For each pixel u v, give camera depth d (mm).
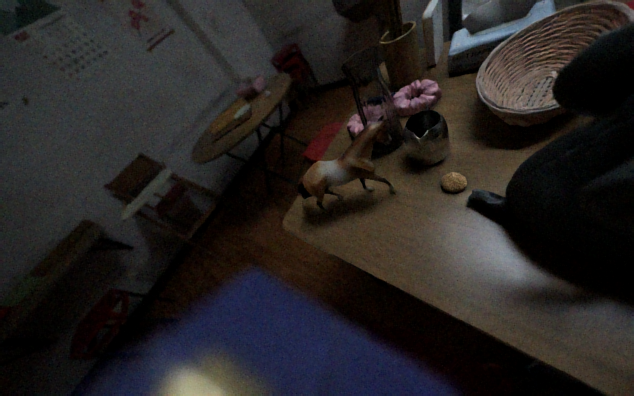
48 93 1311
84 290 1539
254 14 2240
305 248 1340
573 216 184
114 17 1488
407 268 300
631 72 148
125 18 1531
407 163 412
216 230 2032
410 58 511
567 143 186
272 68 2555
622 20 279
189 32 1849
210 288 1579
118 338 1719
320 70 2471
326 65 2374
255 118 1099
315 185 350
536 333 206
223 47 1952
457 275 266
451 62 476
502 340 215
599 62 159
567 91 185
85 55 1406
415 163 393
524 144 319
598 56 159
